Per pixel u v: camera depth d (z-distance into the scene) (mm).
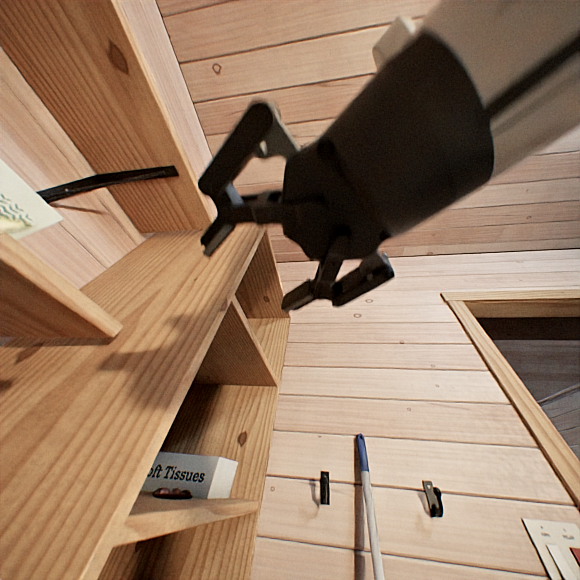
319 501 557
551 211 1100
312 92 840
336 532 513
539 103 63
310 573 472
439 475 570
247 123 91
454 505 525
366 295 1134
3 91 363
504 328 2449
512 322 2499
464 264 1243
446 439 627
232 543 481
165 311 372
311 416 714
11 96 372
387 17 695
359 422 685
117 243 553
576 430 1900
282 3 691
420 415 681
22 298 248
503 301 1000
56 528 175
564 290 988
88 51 356
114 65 366
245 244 538
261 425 659
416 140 73
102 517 177
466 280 1137
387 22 703
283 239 1348
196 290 410
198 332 325
